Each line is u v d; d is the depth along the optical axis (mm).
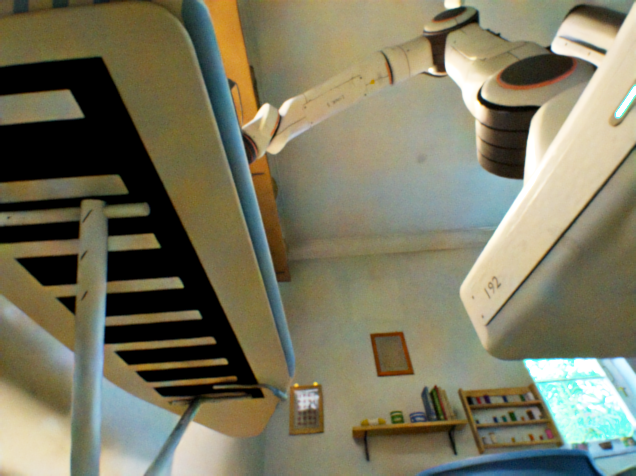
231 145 299
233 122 291
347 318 2973
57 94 254
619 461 2047
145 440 846
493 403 2303
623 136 155
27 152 287
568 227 187
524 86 333
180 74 248
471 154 2896
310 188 3076
